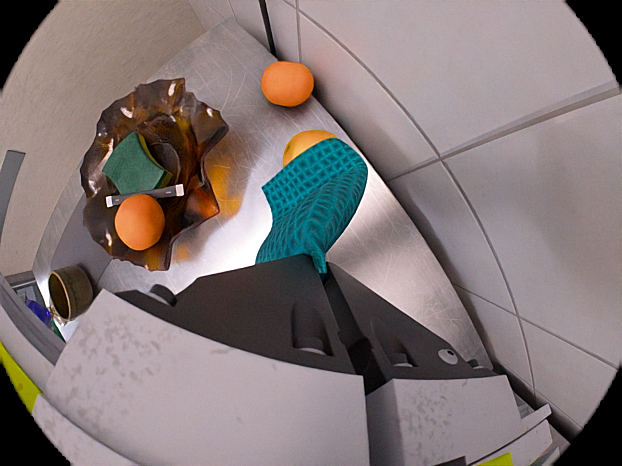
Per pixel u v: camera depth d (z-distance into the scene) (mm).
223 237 284
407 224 285
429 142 181
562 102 51
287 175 231
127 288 286
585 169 56
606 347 52
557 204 87
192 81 273
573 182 68
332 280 83
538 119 72
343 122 320
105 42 359
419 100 153
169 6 420
